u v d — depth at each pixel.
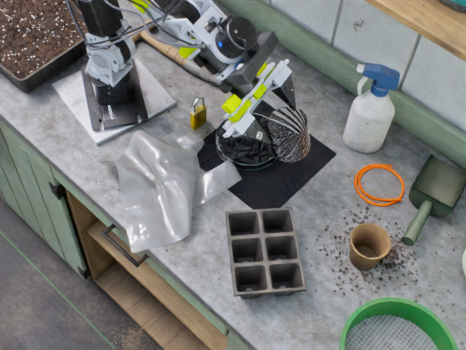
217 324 1.375
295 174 1.412
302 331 1.211
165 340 2.001
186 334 2.015
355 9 1.431
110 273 2.119
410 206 1.382
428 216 1.370
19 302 2.160
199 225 1.328
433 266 1.303
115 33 1.349
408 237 1.278
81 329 2.118
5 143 1.737
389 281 1.279
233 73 1.132
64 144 1.427
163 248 1.294
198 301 1.267
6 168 1.920
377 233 1.274
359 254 1.228
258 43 1.169
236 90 1.211
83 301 2.173
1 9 1.597
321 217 1.354
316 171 1.420
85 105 1.477
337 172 1.422
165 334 2.011
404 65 1.429
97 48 1.220
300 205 1.369
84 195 1.381
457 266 1.305
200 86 1.545
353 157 1.448
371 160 1.446
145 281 1.773
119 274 2.118
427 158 1.457
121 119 1.447
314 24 1.554
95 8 1.253
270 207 1.361
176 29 1.154
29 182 1.817
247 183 1.392
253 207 1.358
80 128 1.454
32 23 1.569
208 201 1.362
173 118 1.485
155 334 2.010
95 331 2.117
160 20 1.147
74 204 1.728
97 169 1.394
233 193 1.376
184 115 1.491
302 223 1.344
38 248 2.276
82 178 1.379
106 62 1.348
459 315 1.245
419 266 1.301
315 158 1.440
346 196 1.388
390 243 1.244
